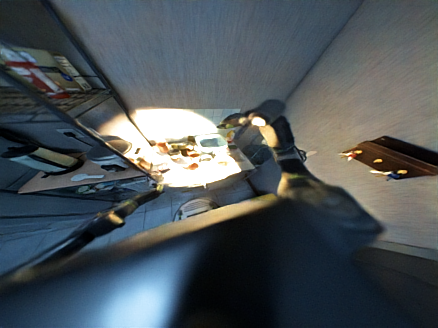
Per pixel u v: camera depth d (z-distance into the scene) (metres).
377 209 0.458
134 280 0.067
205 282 0.068
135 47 0.370
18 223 0.515
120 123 0.627
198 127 0.797
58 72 0.329
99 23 0.312
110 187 0.837
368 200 0.477
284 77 0.584
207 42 0.396
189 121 0.725
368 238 0.108
